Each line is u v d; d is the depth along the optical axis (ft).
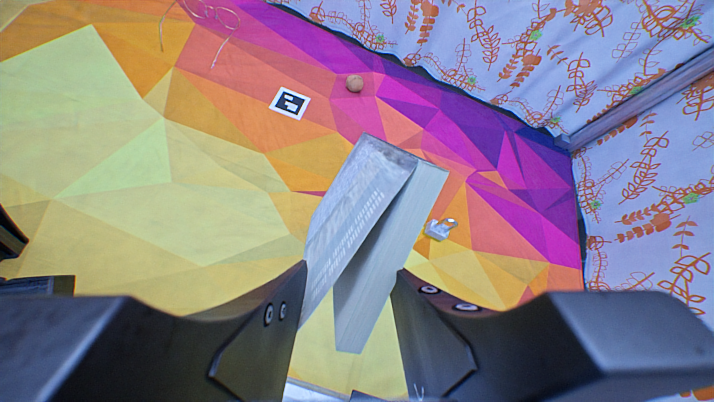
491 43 2.056
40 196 1.275
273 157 1.681
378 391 1.320
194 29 1.922
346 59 2.216
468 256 1.766
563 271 1.925
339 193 0.675
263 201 1.551
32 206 1.251
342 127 1.920
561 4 1.717
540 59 2.043
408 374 0.345
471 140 2.222
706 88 1.668
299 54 2.097
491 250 1.834
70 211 1.282
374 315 0.422
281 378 0.329
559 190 2.261
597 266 1.907
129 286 1.226
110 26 1.749
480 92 2.417
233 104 1.758
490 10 1.861
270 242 1.469
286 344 0.345
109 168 1.404
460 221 1.863
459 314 0.203
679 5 1.542
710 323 1.354
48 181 1.308
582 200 2.239
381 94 2.160
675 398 1.309
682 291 1.458
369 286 0.400
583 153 2.374
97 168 1.389
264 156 1.667
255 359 0.237
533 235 1.987
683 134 1.715
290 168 1.681
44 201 1.271
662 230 1.638
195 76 1.767
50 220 1.247
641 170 1.885
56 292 0.762
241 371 0.208
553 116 2.400
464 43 2.093
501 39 2.009
